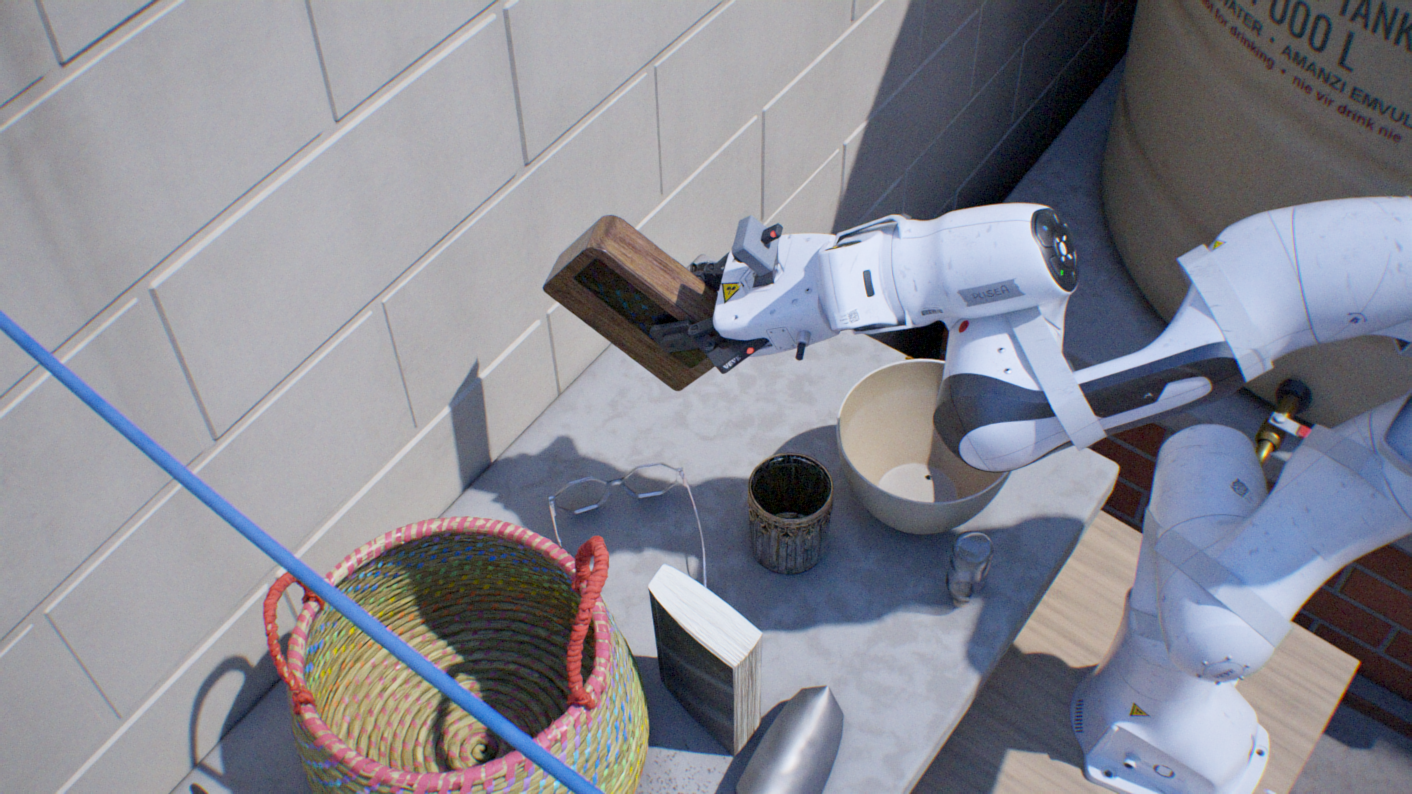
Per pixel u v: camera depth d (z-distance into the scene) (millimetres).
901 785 1330
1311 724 1532
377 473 1414
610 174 1518
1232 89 1865
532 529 1519
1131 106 2180
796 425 1596
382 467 1417
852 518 1518
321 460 1322
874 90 1991
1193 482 1281
